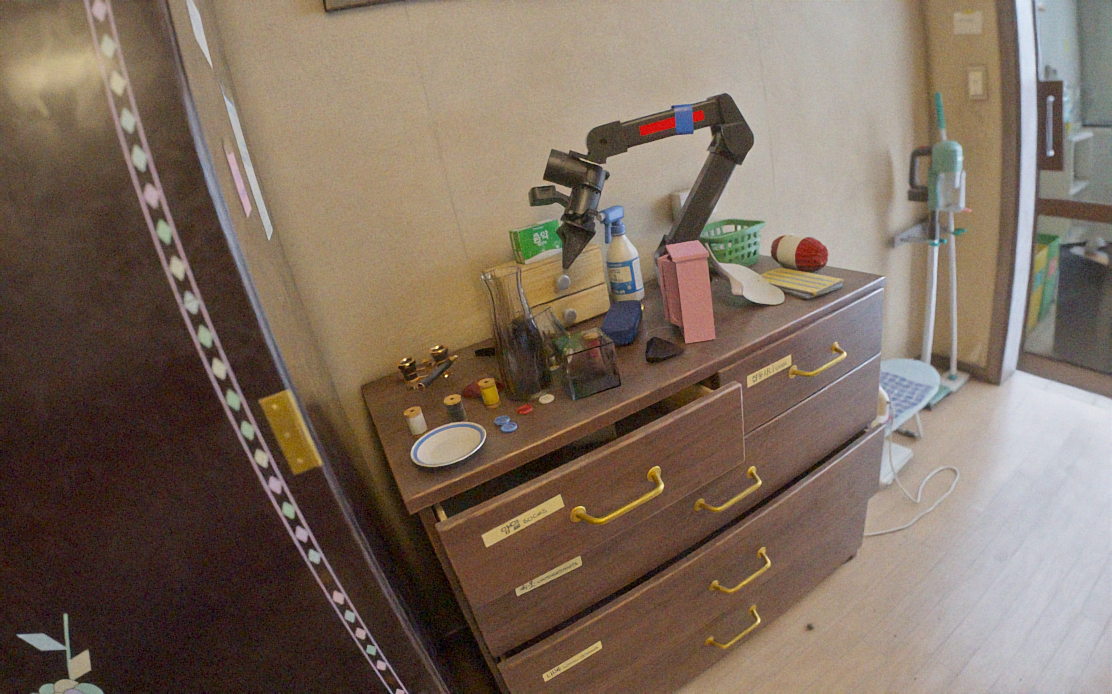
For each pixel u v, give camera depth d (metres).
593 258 1.067
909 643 1.031
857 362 1.013
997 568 1.125
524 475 0.888
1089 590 0.957
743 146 0.905
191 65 0.357
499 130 1.036
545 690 0.805
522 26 0.996
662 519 0.851
